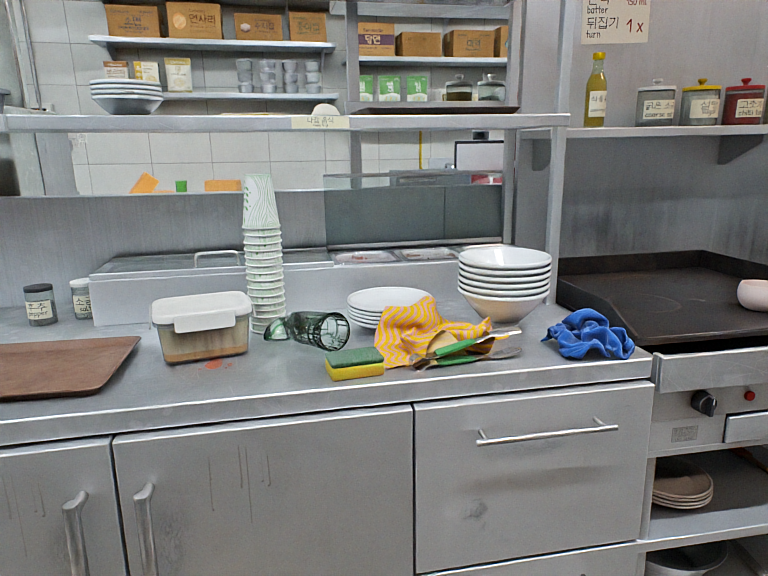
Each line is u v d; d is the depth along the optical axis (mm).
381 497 997
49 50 3706
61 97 3782
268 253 1183
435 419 981
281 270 1213
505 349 1085
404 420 970
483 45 4001
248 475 936
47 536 893
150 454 894
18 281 1456
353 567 1020
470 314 1334
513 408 1007
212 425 925
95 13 3707
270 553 979
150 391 945
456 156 2775
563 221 1681
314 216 1565
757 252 1840
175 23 3589
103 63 3629
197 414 909
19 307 1446
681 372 1079
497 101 1590
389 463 984
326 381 972
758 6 1640
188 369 1033
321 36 3773
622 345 1078
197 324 1029
